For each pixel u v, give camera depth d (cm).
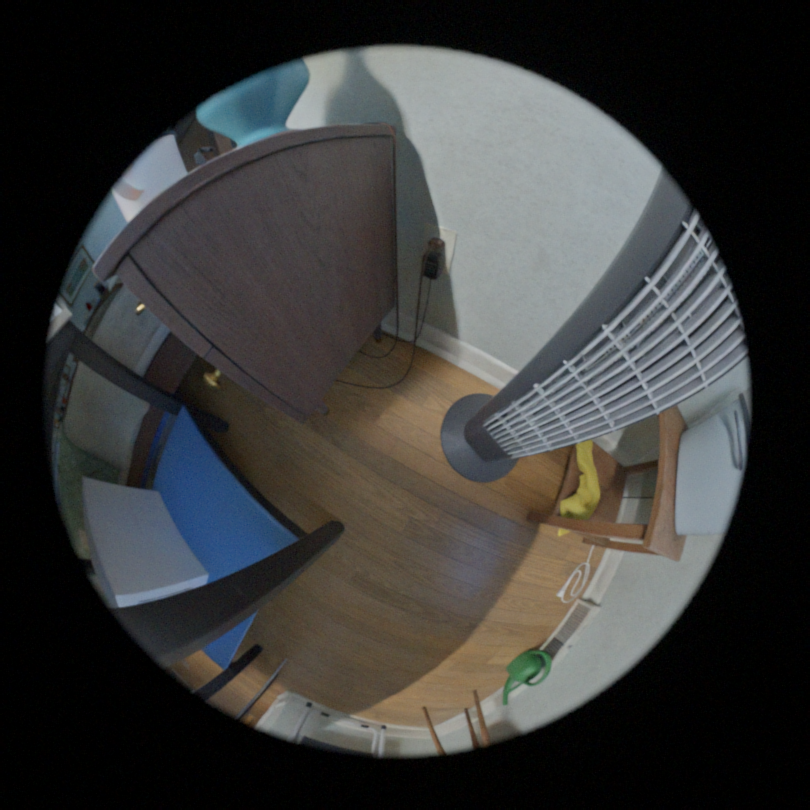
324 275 26.6
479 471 51.4
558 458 53.5
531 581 39.3
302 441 57.4
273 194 11.3
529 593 37.5
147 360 30.9
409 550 46.5
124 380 16.7
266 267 17.4
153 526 17.7
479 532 47.5
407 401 61.3
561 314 31.4
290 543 27.6
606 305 9.2
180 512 26.9
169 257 6.6
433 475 53.8
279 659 24.6
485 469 51.3
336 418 59.8
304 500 51.3
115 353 17.0
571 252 19.9
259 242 14.5
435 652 31.1
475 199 22.1
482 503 50.4
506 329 44.8
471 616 36.7
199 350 14.9
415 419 59.4
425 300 52.1
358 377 64.3
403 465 54.9
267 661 22.3
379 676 25.5
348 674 25.3
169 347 36.2
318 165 12.0
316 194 15.4
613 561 30.5
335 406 61.1
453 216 27.3
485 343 53.4
